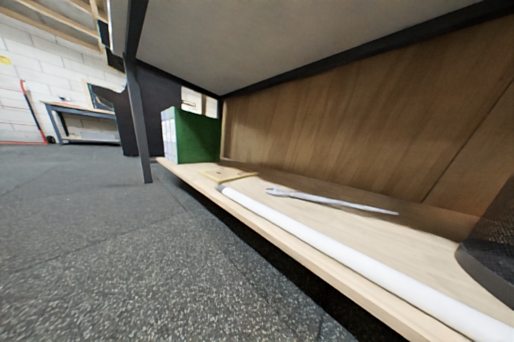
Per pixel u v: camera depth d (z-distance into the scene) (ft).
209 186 1.113
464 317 0.287
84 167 2.976
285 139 2.133
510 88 0.880
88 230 1.116
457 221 0.874
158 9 1.056
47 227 1.107
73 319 0.587
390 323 0.325
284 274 0.885
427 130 1.142
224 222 1.401
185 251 0.995
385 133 1.324
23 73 5.900
